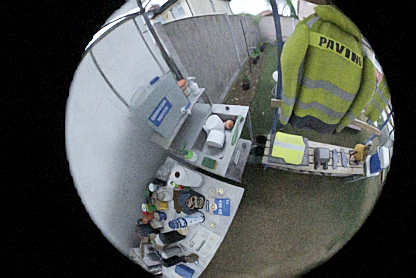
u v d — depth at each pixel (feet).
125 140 1.725
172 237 1.090
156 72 2.157
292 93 1.303
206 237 1.389
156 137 2.223
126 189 1.559
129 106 1.705
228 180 4.366
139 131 2.176
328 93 1.069
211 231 1.491
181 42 2.912
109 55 0.651
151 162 2.573
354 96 0.714
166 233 1.111
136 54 1.367
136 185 1.938
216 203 1.790
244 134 5.371
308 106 1.450
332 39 0.402
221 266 1.570
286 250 1.622
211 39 4.407
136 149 2.071
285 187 3.538
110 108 1.212
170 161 2.754
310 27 0.466
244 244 2.416
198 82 4.588
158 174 2.201
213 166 2.082
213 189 2.084
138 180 2.050
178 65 3.189
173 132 2.132
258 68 8.853
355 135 3.065
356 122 1.256
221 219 1.651
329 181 2.822
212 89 5.788
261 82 7.437
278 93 2.062
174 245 1.210
